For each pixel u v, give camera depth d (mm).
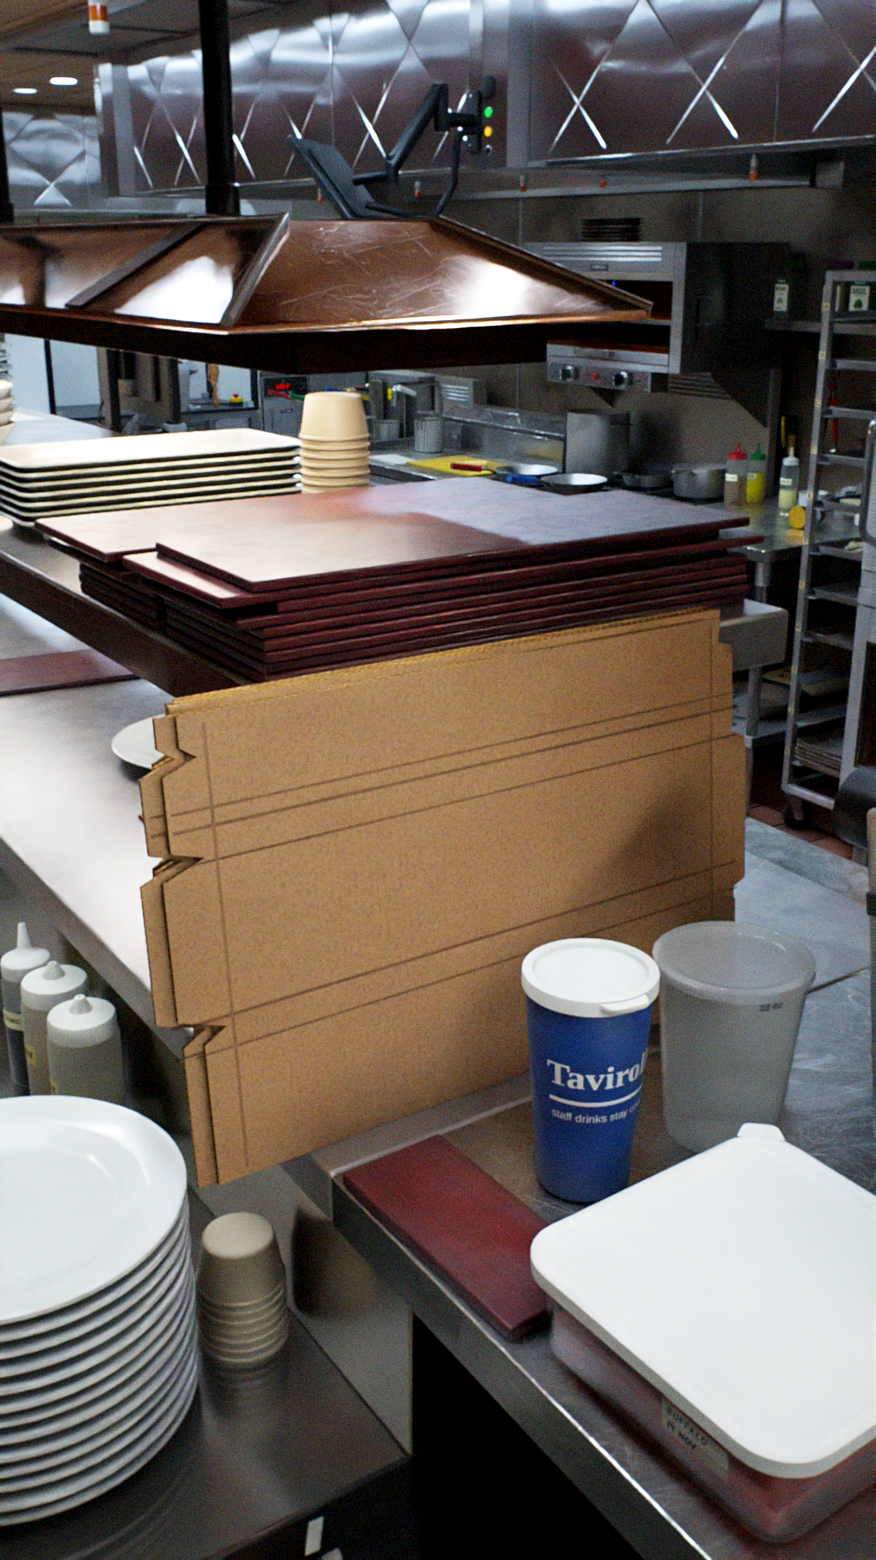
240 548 1170
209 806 993
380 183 6809
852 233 4950
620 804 1202
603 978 1002
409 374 7050
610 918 1221
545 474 5573
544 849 1166
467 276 1225
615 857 1210
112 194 6420
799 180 4881
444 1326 959
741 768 1273
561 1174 1031
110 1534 1041
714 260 4921
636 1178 1066
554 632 1169
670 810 1235
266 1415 1147
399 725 1066
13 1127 1187
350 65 4790
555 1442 865
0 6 5326
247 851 1016
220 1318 1188
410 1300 995
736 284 5006
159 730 965
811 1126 1128
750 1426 748
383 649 1135
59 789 1830
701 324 4929
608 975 1006
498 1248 973
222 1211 1356
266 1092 1064
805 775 5188
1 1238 1067
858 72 3150
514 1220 1001
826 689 5030
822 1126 1128
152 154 6179
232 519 1346
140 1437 1074
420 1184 1039
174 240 1325
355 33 4731
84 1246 1058
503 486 1530
